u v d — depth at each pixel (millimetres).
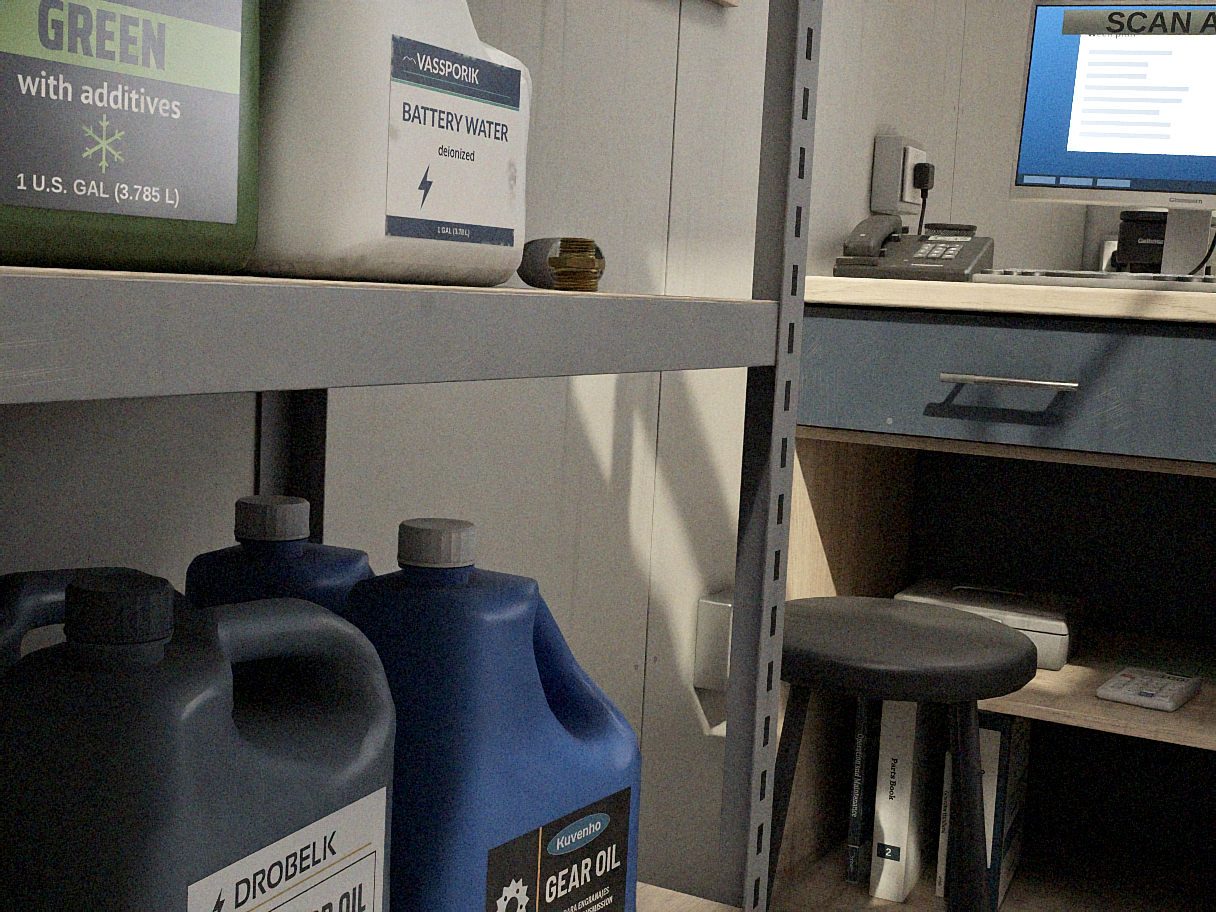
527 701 868
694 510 1945
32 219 561
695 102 1838
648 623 1862
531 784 874
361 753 748
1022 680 1601
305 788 704
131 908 616
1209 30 2167
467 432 1480
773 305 987
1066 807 2496
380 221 699
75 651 646
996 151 2995
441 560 847
